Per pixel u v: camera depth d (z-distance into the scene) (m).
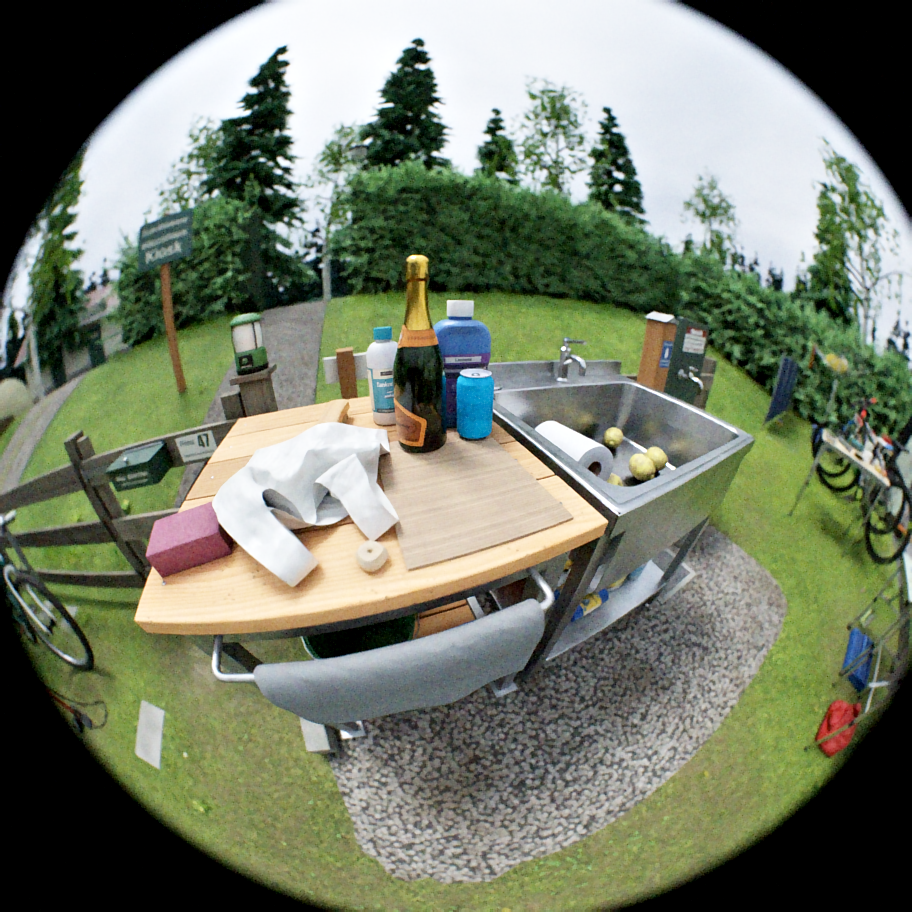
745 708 0.458
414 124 5.366
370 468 0.403
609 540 0.432
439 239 4.369
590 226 5.031
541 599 0.454
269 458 0.451
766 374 4.713
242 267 3.251
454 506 0.373
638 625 0.950
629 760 0.461
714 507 0.669
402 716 0.664
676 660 0.767
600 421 1.025
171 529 0.229
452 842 0.256
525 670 0.766
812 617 0.644
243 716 0.501
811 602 0.716
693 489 0.466
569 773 0.467
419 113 5.244
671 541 0.578
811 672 0.396
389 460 0.467
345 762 0.475
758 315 4.407
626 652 0.851
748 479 1.872
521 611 0.280
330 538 0.313
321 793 0.346
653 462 0.831
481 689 0.772
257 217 3.242
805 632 0.599
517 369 0.895
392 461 0.465
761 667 0.581
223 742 0.369
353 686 0.207
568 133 6.229
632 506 0.371
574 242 5.274
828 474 1.766
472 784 0.458
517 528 0.339
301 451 0.458
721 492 0.636
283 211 4.888
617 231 5.530
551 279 5.561
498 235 4.923
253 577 0.244
